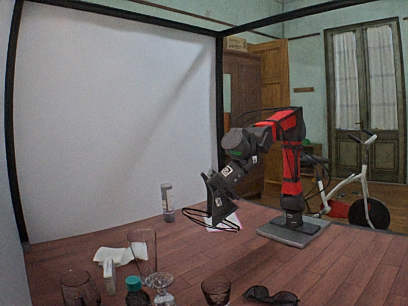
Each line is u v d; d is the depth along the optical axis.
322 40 4.674
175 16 3.222
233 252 0.737
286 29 5.172
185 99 1.183
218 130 1.317
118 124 0.907
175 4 3.228
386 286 0.520
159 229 0.858
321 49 4.678
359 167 4.154
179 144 1.131
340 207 2.326
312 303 0.490
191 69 1.225
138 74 0.998
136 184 0.934
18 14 0.594
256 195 3.628
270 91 3.687
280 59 3.606
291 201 0.864
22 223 0.531
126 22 0.961
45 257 0.512
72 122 0.760
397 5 3.873
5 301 0.143
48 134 0.683
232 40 3.456
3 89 0.525
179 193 1.095
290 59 5.071
